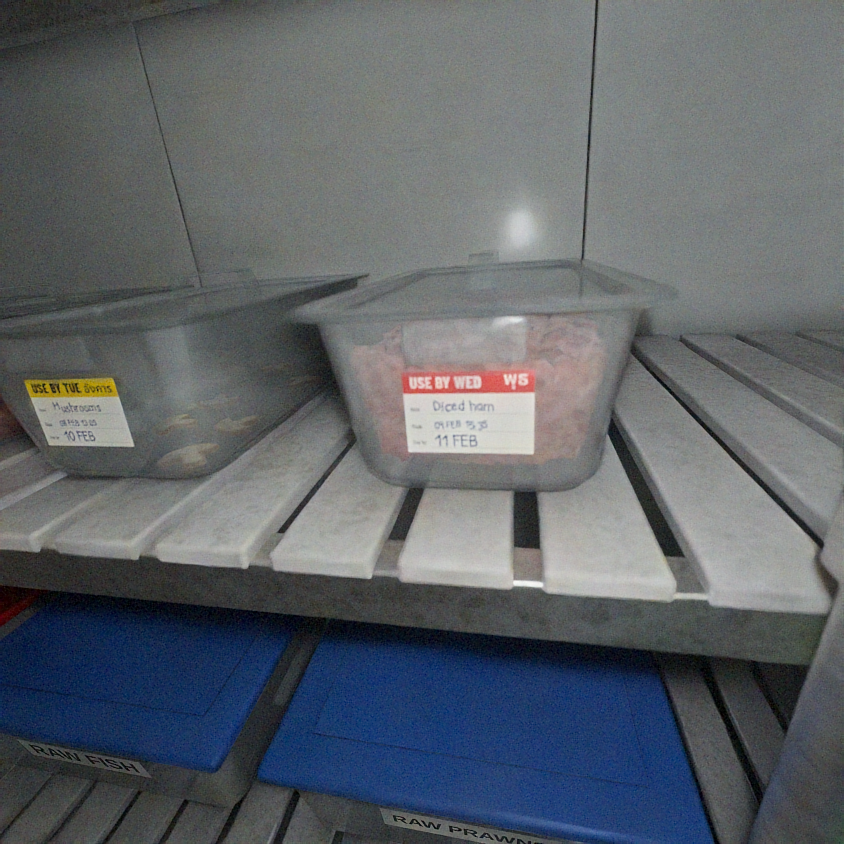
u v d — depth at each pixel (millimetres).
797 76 436
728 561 172
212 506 240
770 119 453
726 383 360
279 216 584
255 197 580
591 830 335
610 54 457
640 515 204
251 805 477
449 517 214
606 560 178
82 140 594
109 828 472
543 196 518
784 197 476
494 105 492
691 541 186
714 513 201
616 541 188
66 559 230
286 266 609
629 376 395
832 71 430
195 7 490
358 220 567
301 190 566
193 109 552
